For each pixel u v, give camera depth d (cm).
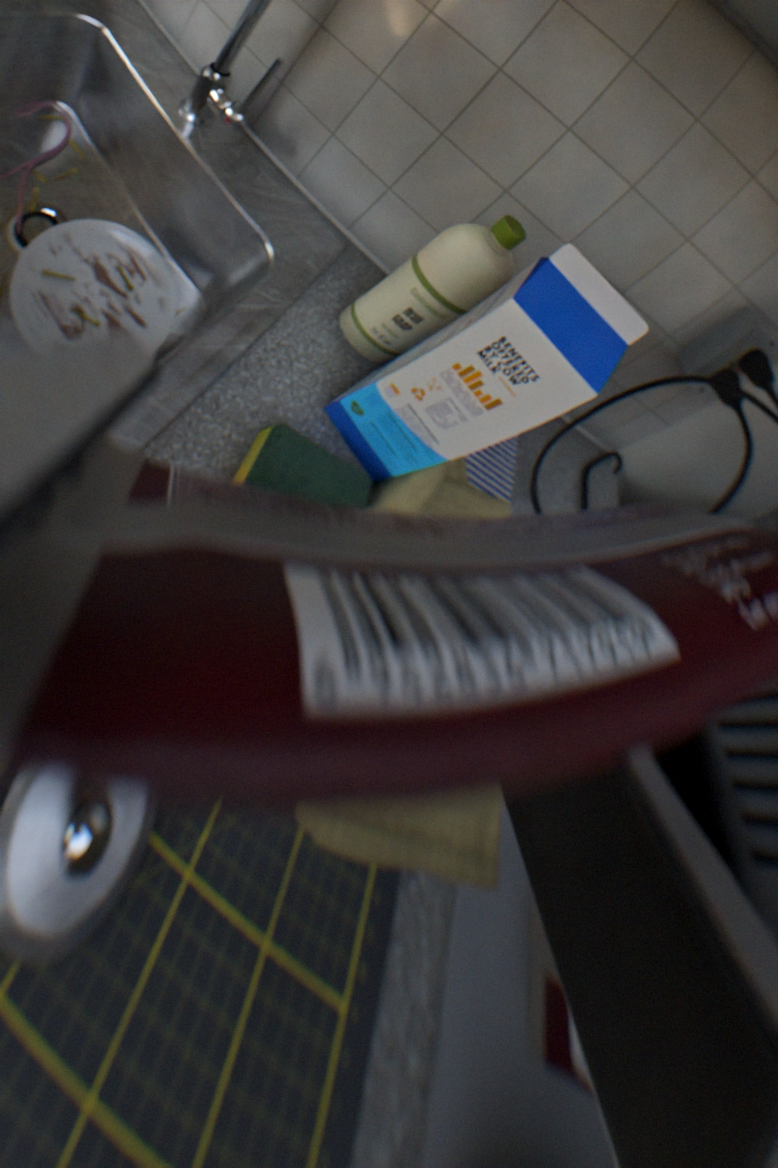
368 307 33.5
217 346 26.3
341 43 47.0
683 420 31.2
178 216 45.3
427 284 30.2
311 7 48.4
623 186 34.7
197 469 17.3
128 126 48.5
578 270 20.7
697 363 28.0
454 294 29.1
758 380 21.7
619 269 34.9
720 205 30.1
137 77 47.7
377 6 44.8
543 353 17.6
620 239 34.9
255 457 18.7
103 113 50.9
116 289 37.2
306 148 50.2
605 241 35.6
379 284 34.3
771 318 26.8
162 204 46.4
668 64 32.4
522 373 18.0
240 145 50.2
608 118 35.2
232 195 42.2
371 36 45.3
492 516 21.4
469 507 21.7
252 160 49.3
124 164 49.3
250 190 44.6
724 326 28.7
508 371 18.5
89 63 51.8
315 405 26.3
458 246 29.5
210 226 43.2
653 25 32.8
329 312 36.3
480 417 18.7
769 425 26.1
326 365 30.5
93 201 45.0
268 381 26.2
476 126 41.0
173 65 54.7
